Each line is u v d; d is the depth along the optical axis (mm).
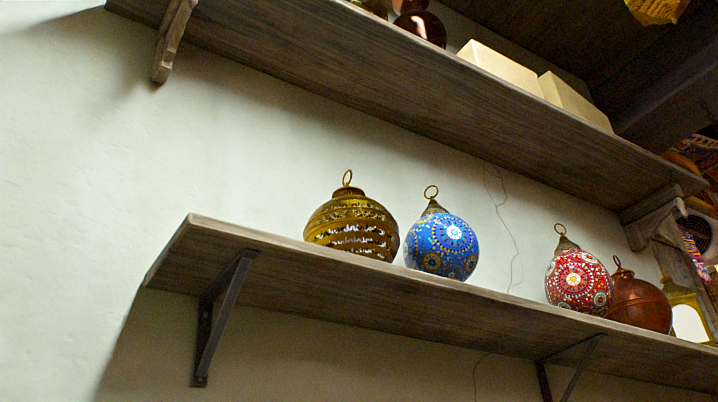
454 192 1465
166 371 853
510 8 2013
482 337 1159
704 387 1567
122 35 1134
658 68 2059
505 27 2079
